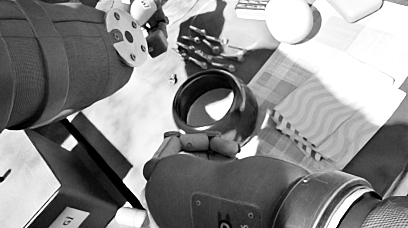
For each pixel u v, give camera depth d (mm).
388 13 414
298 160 368
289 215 130
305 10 403
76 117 552
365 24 419
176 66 519
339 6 424
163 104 491
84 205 422
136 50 234
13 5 156
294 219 128
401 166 332
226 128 361
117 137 495
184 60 519
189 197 173
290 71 428
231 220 160
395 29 400
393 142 344
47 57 159
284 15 405
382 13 417
